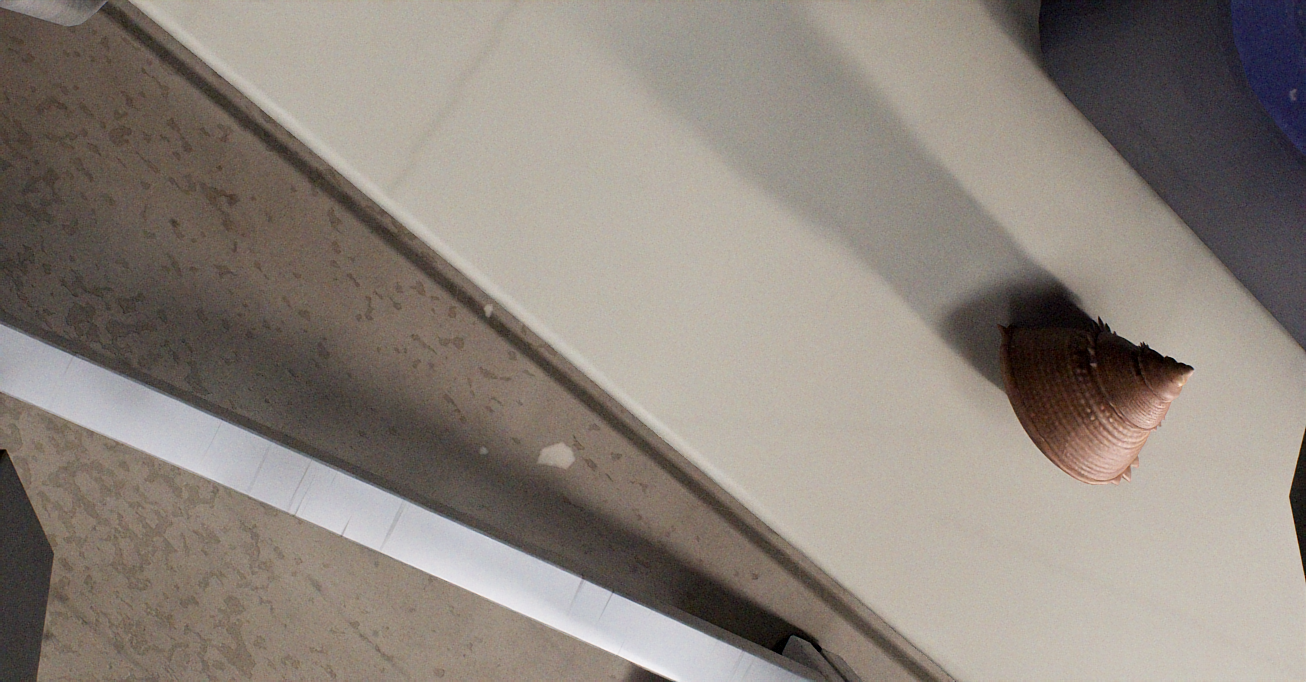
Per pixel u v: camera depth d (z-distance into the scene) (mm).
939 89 367
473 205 354
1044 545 383
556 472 1244
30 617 119
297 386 1206
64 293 1174
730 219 363
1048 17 357
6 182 1160
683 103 359
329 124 347
